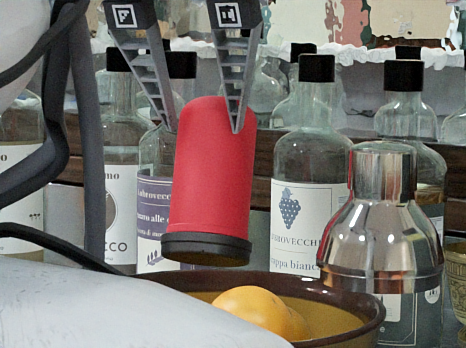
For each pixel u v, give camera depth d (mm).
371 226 779
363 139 1335
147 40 913
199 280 1040
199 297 1039
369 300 950
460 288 1147
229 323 329
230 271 1045
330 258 790
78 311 327
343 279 785
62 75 377
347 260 779
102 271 399
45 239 395
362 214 786
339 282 788
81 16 354
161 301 334
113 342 315
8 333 325
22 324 326
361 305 959
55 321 324
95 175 385
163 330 319
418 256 777
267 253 1422
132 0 904
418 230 783
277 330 826
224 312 341
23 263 368
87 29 360
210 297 1041
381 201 787
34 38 328
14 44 317
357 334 849
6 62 316
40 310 330
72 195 1605
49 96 384
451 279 1157
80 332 319
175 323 322
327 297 1001
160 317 325
